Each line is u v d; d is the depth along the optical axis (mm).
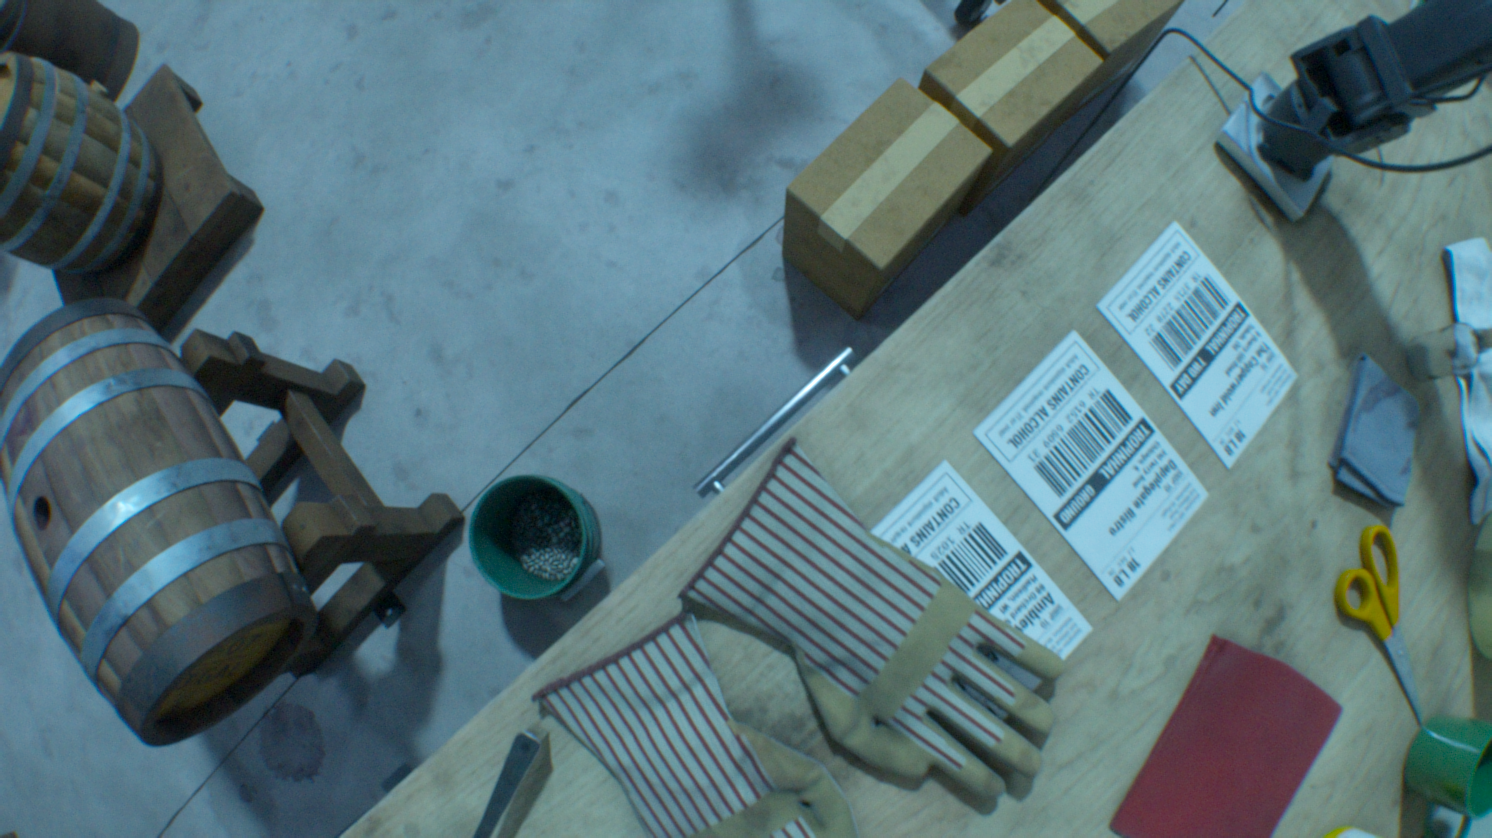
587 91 1477
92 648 639
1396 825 456
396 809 472
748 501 470
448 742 479
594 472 1397
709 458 1398
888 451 495
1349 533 485
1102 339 502
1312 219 512
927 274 1430
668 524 1386
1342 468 478
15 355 692
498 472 1398
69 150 966
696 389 1411
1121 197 513
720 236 1440
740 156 1457
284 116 1487
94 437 687
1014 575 485
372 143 1473
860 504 492
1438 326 502
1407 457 473
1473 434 486
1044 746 474
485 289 1435
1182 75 525
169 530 706
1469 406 488
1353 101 394
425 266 1441
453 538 1386
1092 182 514
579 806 473
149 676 648
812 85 1473
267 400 1162
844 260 1197
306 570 958
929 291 1426
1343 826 455
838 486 493
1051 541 488
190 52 1520
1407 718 467
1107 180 514
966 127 1187
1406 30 334
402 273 1441
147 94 1349
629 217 1446
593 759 476
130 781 1324
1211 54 507
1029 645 459
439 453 1403
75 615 638
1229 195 513
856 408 498
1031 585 484
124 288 1295
